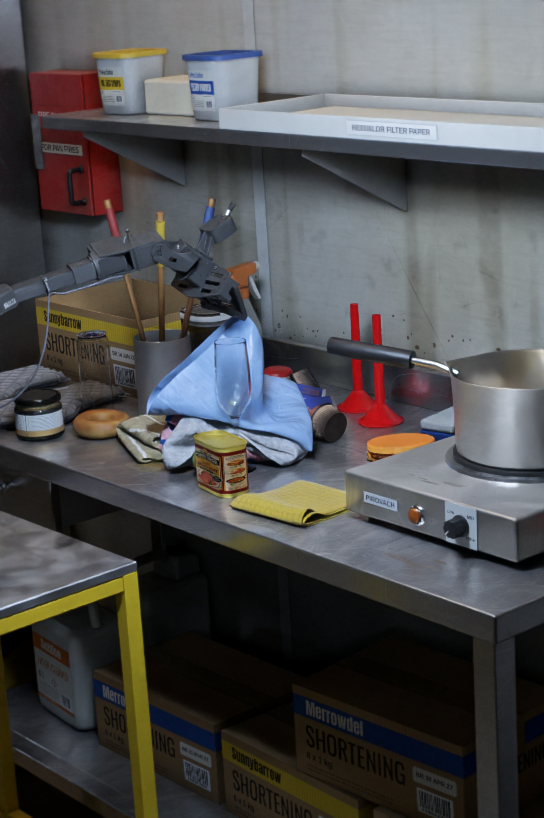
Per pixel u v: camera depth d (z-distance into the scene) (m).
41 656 3.445
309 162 3.230
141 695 2.767
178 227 3.593
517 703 2.680
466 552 2.379
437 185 2.984
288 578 3.562
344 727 2.730
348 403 3.110
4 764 3.156
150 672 3.259
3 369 3.944
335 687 2.776
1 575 2.691
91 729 3.392
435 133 2.581
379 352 2.609
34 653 3.479
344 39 3.085
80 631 3.336
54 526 3.020
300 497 2.637
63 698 3.398
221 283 2.732
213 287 2.742
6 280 3.910
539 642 3.034
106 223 3.795
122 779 3.181
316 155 2.895
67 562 2.730
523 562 2.328
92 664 3.350
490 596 2.220
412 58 2.964
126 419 3.044
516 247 2.873
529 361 2.616
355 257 3.188
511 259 2.888
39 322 3.500
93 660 3.349
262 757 2.919
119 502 2.776
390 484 2.456
